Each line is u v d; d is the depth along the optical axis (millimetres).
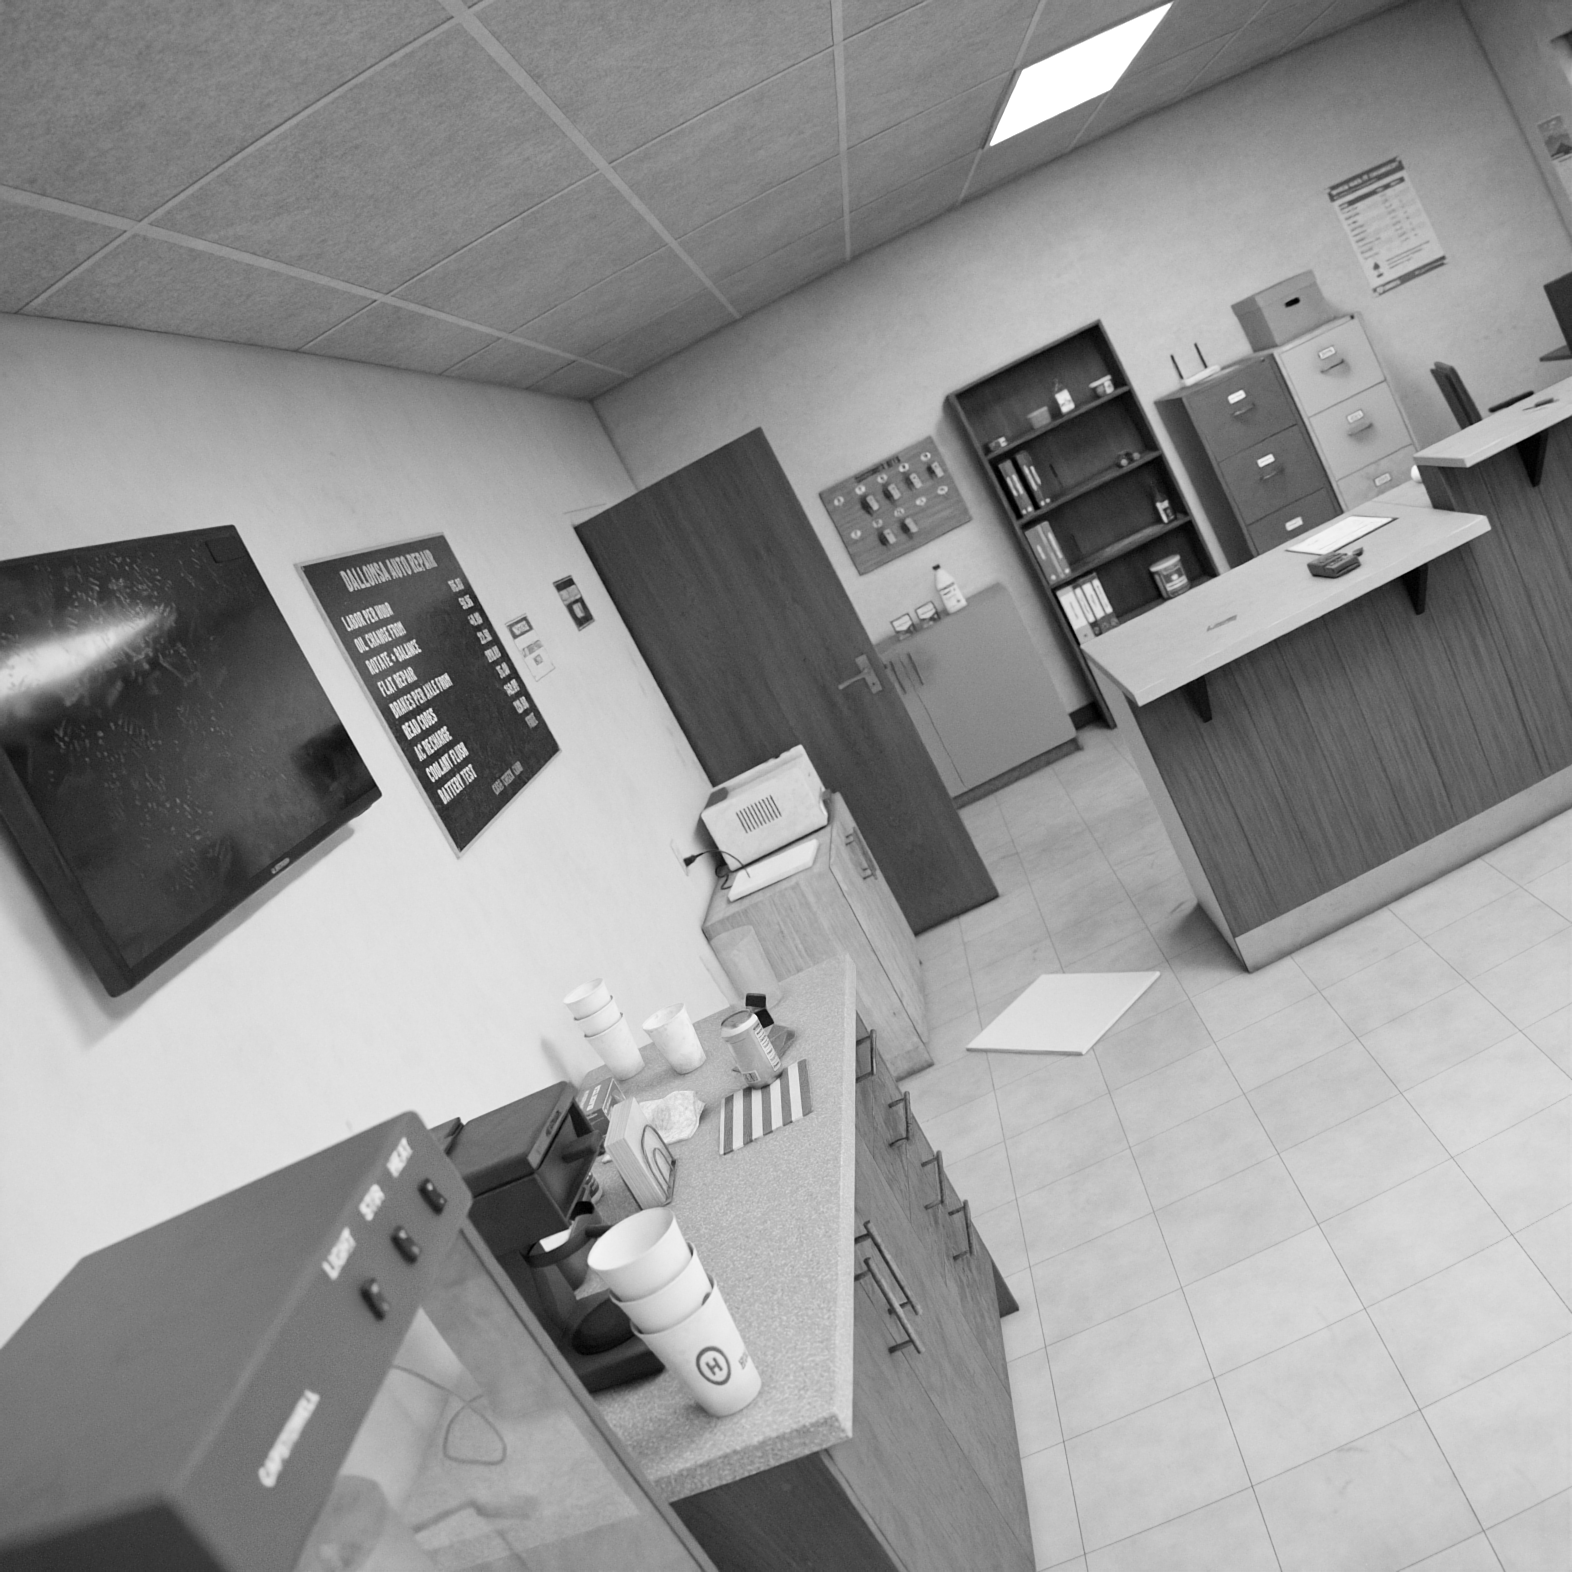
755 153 3583
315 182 2188
